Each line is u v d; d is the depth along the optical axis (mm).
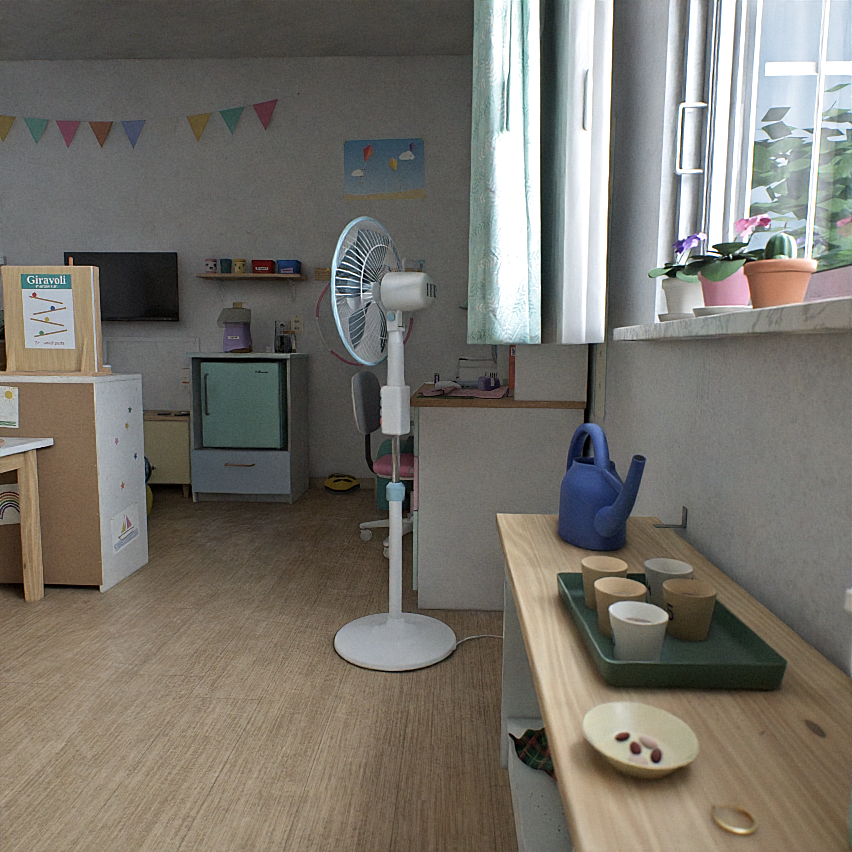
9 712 1610
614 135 1913
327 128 4008
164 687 1735
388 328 1886
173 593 2399
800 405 864
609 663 662
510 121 1451
